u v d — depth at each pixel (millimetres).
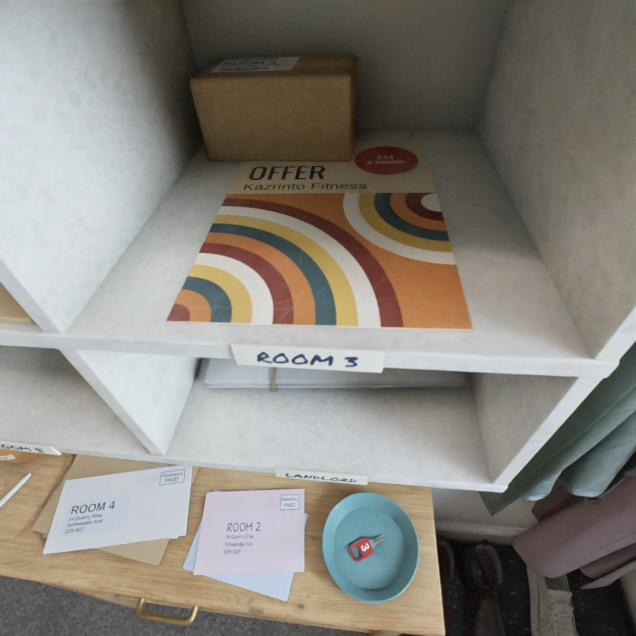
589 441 340
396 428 294
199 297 194
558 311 175
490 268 198
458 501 1010
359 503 580
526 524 1097
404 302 183
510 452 231
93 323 186
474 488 267
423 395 313
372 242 218
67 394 332
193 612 560
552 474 381
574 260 170
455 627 1070
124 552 550
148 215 253
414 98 316
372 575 518
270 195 262
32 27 156
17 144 153
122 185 223
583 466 405
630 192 136
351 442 288
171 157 280
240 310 186
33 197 162
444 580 1110
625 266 137
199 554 546
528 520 1069
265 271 205
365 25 283
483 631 1015
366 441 288
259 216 244
